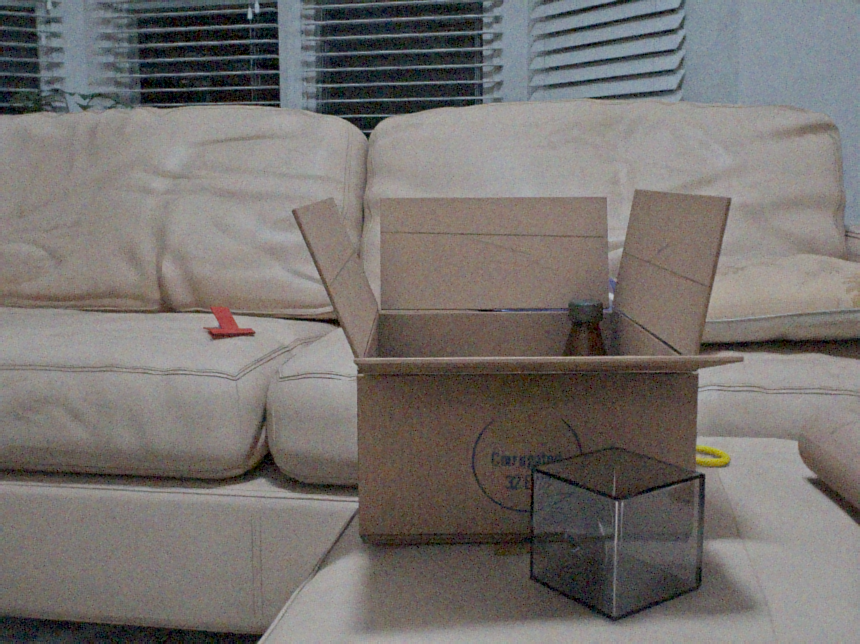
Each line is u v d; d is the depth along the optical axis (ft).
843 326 4.174
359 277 2.942
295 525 4.384
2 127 6.633
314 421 4.268
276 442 4.380
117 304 6.236
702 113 5.927
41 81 12.104
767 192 5.634
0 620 5.024
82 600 4.608
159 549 4.506
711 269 2.226
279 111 6.399
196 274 6.025
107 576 4.567
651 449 2.267
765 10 8.253
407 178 6.062
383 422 2.248
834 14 8.128
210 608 4.507
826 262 4.489
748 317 4.194
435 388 2.238
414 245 3.211
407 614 1.989
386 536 2.295
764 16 8.262
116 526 4.526
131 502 4.501
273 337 5.036
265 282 6.042
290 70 11.611
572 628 1.893
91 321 5.163
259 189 6.105
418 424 2.250
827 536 2.329
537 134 5.939
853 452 2.468
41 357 4.559
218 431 4.368
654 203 2.853
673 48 8.767
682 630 1.869
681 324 2.386
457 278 3.203
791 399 3.973
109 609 4.592
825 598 1.986
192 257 6.021
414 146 6.082
